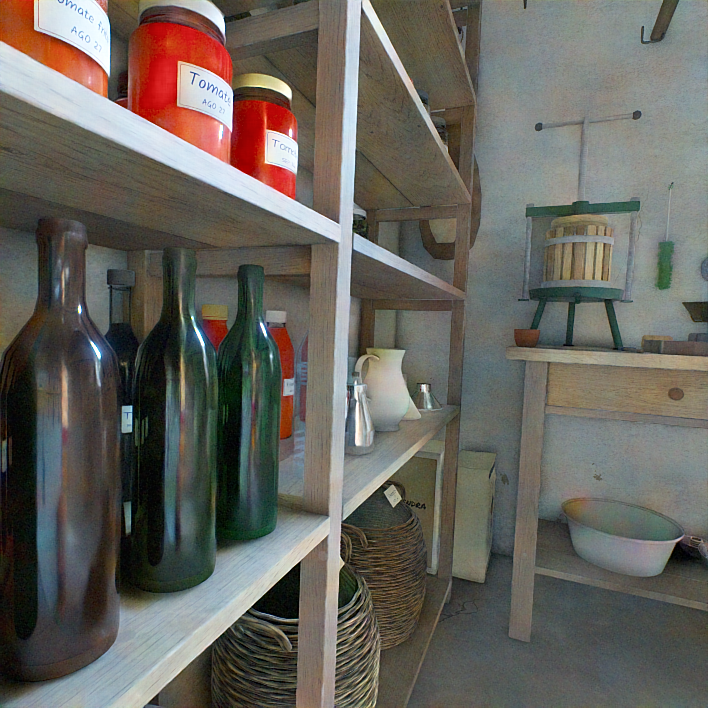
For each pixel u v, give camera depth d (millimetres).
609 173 1680
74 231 548
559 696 1151
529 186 1784
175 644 339
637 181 1647
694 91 1574
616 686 1191
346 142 561
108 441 504
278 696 744
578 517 1601
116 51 667
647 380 1207
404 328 1998
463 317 1467
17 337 564
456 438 1490
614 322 1408
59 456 469
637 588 1291
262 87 480
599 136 1687
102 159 295
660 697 1160
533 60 1761
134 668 314
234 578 430
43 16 258
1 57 207
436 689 1158
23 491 446
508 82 1798
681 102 1589
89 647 333
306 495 592
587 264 1410
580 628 1422
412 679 1082
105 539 483
